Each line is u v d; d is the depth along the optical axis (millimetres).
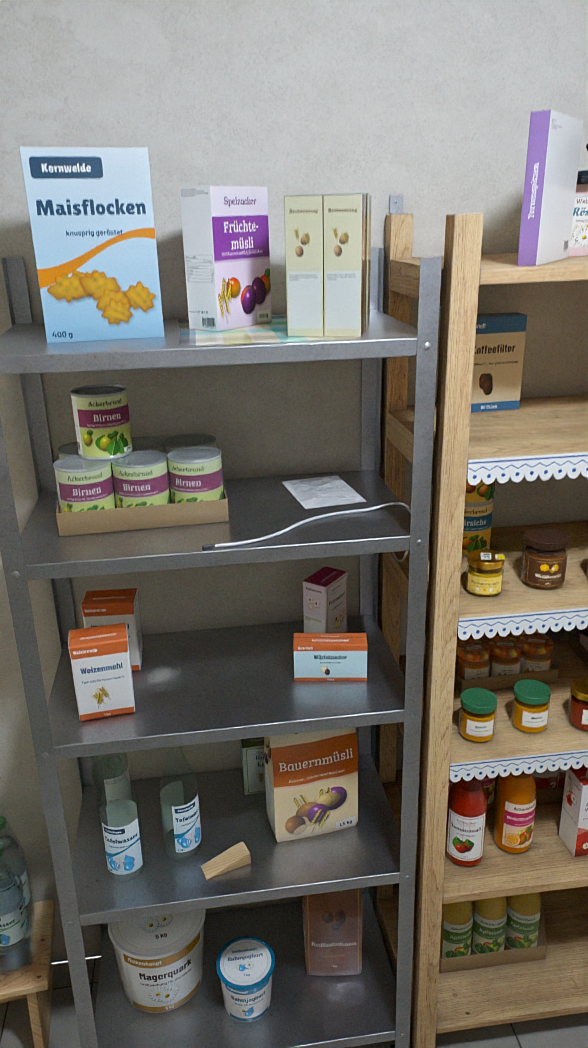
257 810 1853
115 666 1487
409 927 1729
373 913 2141
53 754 1446
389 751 1989
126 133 1457
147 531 1439
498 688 1793
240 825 1809
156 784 1945
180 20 1407
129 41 1408
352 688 1596
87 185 1233
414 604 1439
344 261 1247
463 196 1579
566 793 1786
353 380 1682
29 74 1405
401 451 1574
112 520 1430
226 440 1691
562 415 1591
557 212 1310
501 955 1958
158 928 1881
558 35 1501
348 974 1973
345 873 1673
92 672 1480
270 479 1705
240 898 1636
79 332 1305
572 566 1638
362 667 1608
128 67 1421
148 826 1814
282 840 1758
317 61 1459
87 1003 1675
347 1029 1849
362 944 2054
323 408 1695
